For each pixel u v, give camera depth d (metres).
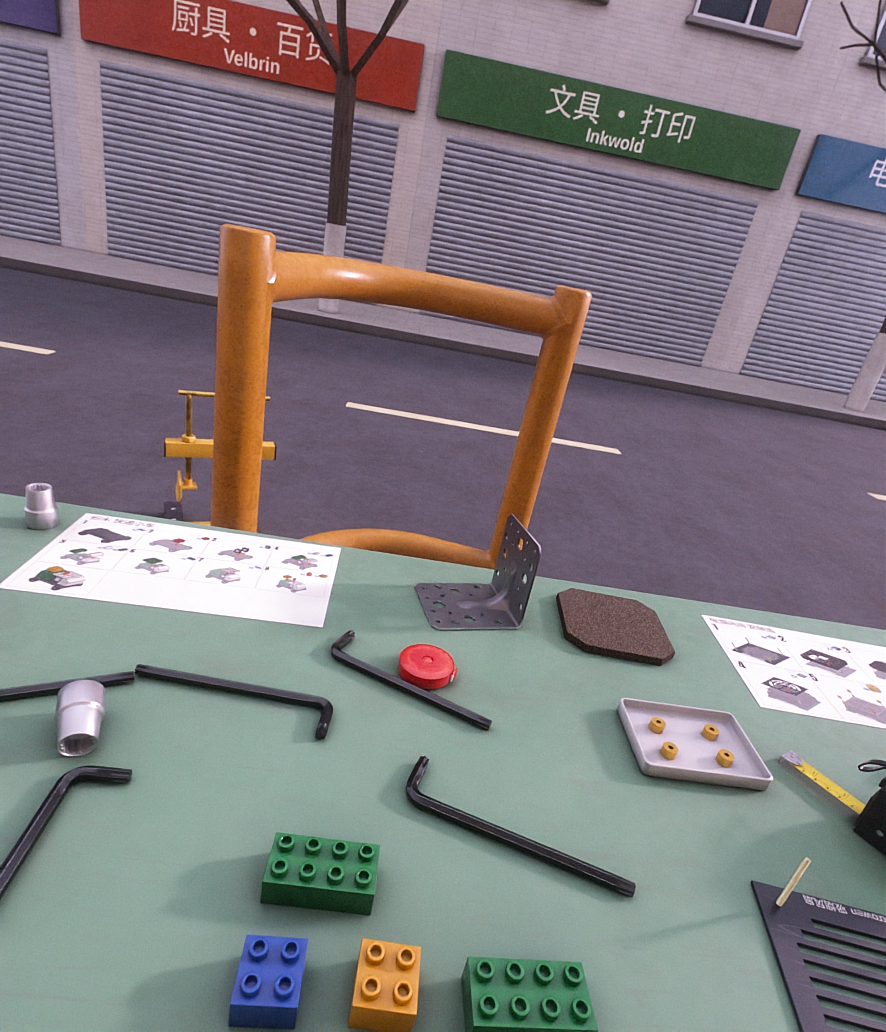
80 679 0.461
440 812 0.414
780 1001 0.346
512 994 0.307
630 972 0.346
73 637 0.515
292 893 0.341
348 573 0.694
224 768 0.422
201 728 0.451
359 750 0.459
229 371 0.941
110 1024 0.282
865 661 0.723
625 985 0.339
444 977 0.326
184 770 0.415
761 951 0.372
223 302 0.904
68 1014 0.283
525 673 0.583
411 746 0.472
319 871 0.347
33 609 0.539
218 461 1.010
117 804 0.383
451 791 0.440
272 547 0.716
